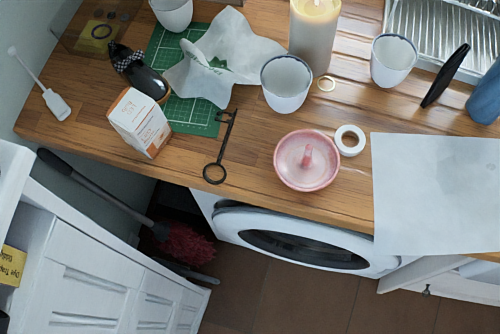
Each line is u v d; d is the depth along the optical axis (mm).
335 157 679
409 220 657
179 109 742
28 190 365
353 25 803
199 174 699
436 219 655
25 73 746
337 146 695
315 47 672
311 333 1453
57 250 441
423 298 1477
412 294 1485
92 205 1183
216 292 1522
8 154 321
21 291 396
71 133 737
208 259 1501
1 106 699
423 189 675
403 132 715
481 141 702
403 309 1467
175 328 1127
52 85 779
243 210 953
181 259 1458
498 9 778
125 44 805
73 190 1055
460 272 861
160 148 708
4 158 320
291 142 699
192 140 722
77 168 1052
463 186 674
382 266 1021
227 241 1562
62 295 476
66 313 502
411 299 1479
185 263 1565
